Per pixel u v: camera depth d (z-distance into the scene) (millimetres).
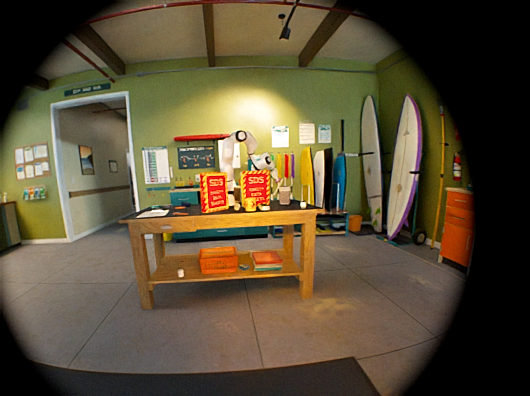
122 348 1350
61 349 1296
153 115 3629
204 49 3238
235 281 2239
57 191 3810
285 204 1876
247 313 1703
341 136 3821
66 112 3907
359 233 3670
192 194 3470
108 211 5621
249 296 1947
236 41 3056
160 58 3394
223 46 3182
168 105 3607
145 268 1736
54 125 3566
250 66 3454
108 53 2806
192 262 2123
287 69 3554
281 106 3682
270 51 3369
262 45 3184
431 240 2816
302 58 3341
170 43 2986
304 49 3211
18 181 3726
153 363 1233
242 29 2756
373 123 3356
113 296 2020
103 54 2686
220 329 1532
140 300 1786
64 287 2191
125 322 1628
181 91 3568
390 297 1737
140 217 1638
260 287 2094
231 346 1363
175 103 3605
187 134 3719
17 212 3847
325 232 3627
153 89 3539
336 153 3881
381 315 1523
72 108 4093
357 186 4020
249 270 1882
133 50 3045
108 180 5678
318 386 1020
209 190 1703
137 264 1720
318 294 1905
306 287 1821
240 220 1680
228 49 3278
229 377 1123
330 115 3739
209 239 3701
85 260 3009
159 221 1638
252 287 2102
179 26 2598
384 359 1123
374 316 1524
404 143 2840
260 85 3598
